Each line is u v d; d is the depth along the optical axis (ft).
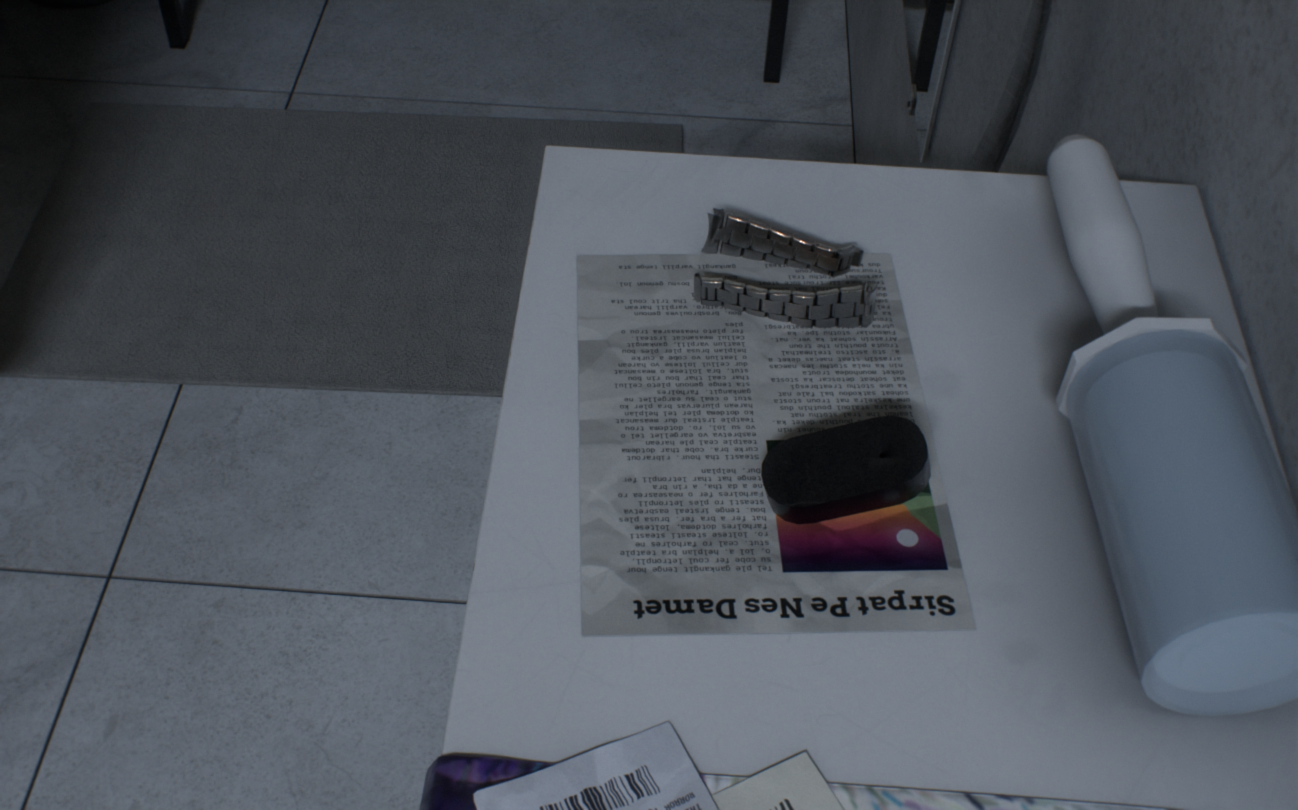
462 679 1.455
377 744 4.278
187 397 5.189
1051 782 1.393
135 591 4.622
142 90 6.417
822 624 1.508
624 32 6.805
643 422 1.692
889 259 1.893
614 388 1.727
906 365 1.764
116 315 5.433
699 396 1.721
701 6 6.968
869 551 1.573
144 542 4.753
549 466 1.645
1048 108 2.913
